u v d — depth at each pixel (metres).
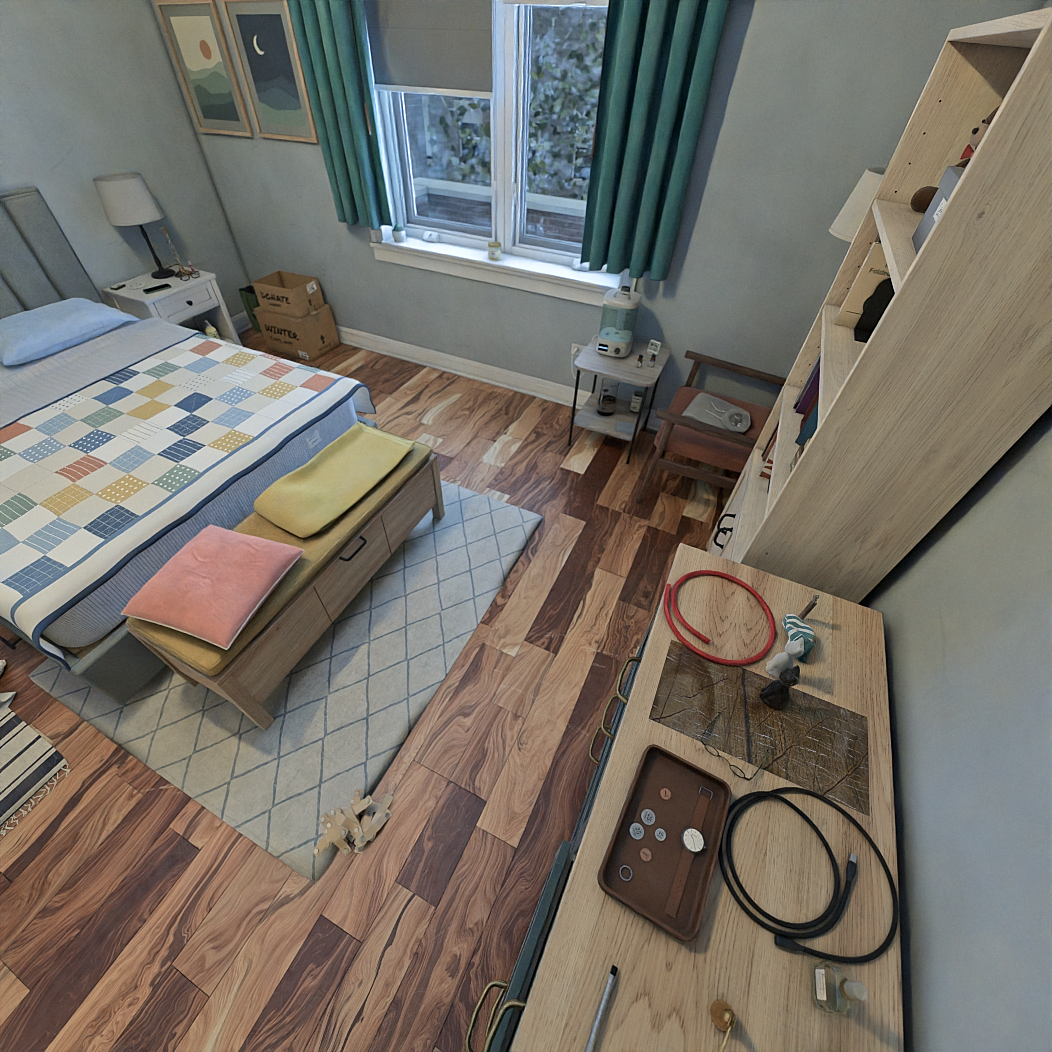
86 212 2.698
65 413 2.013
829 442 0.997
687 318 2.539
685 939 0.669
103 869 1.393
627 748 0.878
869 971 0.667
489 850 1.471
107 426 1.956
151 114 2.810
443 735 1.709
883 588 1.208
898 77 1.651
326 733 1.696
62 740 1.642
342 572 1.816
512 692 1.829
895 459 0.960
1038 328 0.728
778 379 2.458
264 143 2.909
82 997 1.198
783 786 0.839
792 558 1.239
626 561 2.297
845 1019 0.631
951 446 0.898
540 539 2.377
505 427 3.025
